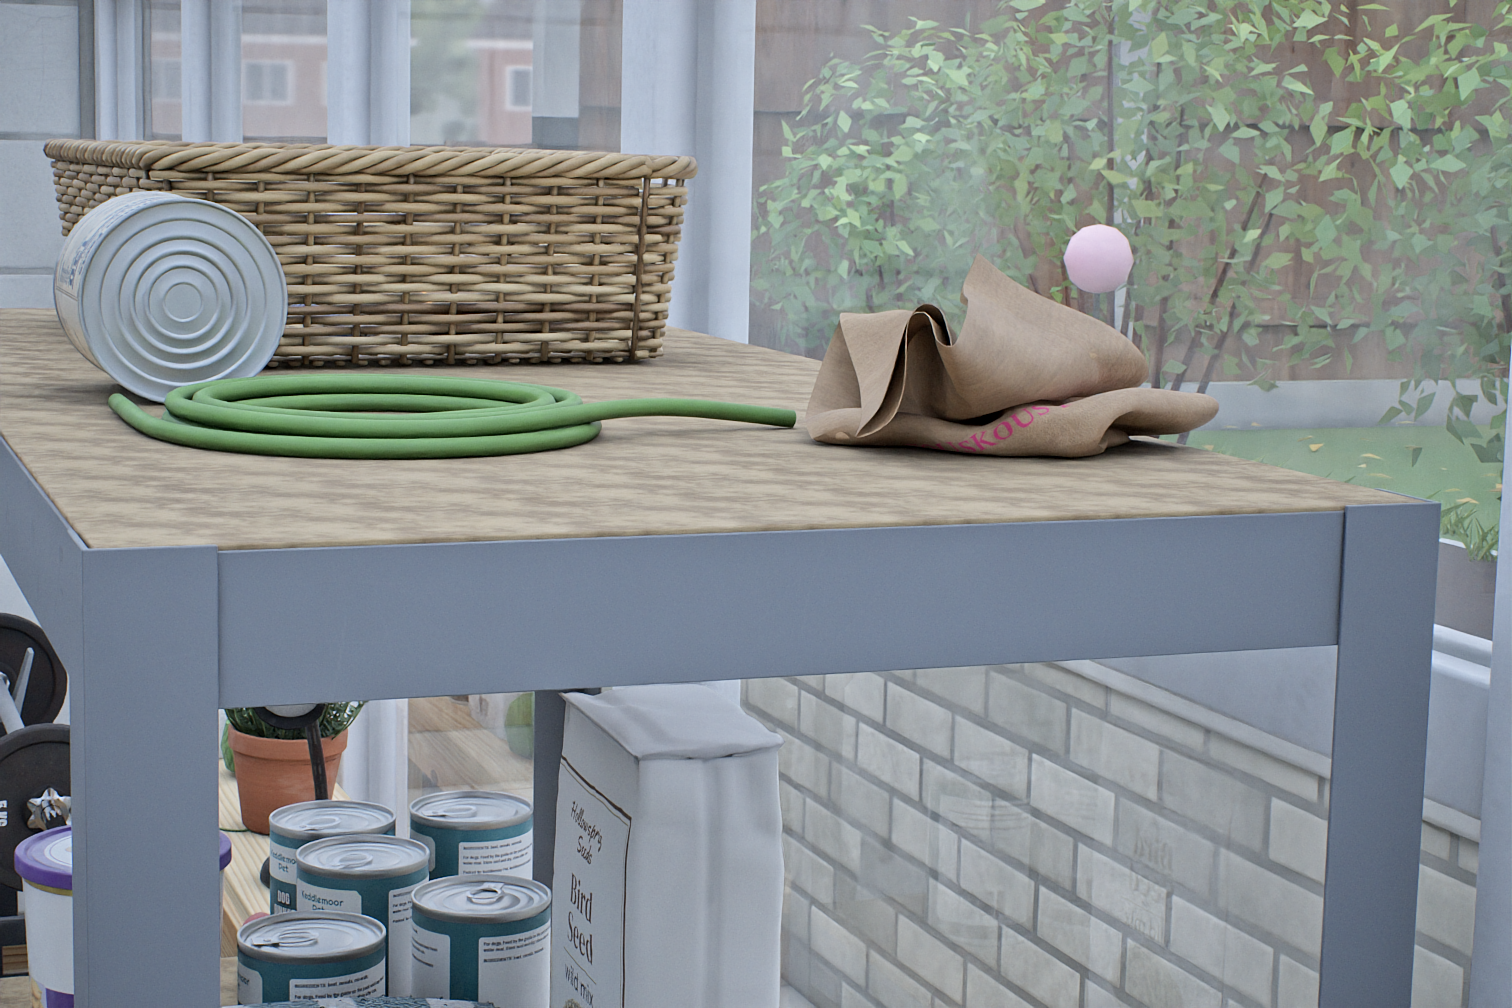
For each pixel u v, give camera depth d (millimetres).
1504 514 861
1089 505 793
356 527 716
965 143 6328
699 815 1205
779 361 1276
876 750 5145
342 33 2534
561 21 7036
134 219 1000
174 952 692
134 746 681
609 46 7146
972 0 7514
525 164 1184
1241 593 799
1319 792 3677
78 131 4367
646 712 1260
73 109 4359
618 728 1232
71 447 877
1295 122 5355
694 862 1206
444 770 7258
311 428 866
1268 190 7959
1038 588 773
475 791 1608
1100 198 5834
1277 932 3788
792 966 5605
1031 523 769
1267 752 3773
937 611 762
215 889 694
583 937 1264
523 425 888
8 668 4023
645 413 947
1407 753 827
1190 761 4008
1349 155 8044
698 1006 1217
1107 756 4255
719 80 1675
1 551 921
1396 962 837
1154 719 4107
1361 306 8092
